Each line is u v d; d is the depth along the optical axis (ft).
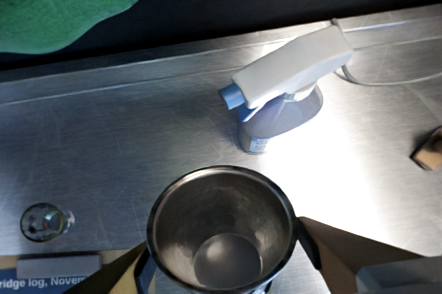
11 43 0.786
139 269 0.389
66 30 0.812
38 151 1.635
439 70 1.657
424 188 1.578
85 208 1.592
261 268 0.545
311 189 1.586
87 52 1.524
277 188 0.449
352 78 1.614
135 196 1.596
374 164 1.598
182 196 0.476
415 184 1.581
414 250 1.539
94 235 1.574
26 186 1.612
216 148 1.622
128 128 1.643
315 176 1.595
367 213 1.566
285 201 0.439
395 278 0.224
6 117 1.662
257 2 1.348
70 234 1.576
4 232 1.583
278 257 0.426
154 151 1.625
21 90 1.567
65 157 1.628
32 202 1.600
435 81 1.650
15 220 1.590
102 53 1.553
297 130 1.295
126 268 0.365
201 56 1.507
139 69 1.540
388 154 1.603
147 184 1.603
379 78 1.657
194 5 1.305
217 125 1.638
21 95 1.619
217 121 1.640
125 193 1.599
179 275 0.410
